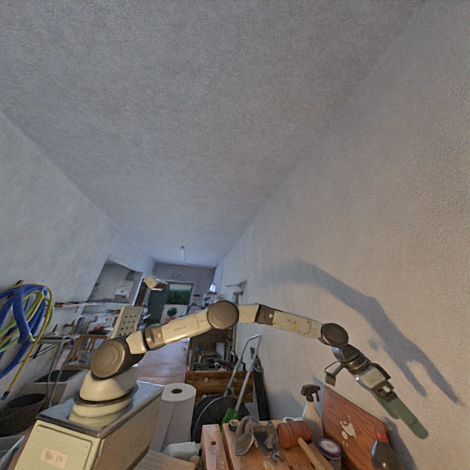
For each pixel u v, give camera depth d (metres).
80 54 0.915
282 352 1.303
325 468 0.564
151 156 1.558
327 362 0.893
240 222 2.760
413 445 0.534
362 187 0.873
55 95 1.114
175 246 4.317
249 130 1.264
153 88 1.052
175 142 1.403
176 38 0.843
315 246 1.164
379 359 0.667
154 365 3.304
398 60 0.773
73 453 0.391
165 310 7.788
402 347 0.603
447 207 0.558
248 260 2.597
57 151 1.567
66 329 2.408
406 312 0.610
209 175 1.740
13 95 1.133
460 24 0.584
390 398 0.388
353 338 0.784
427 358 0.539
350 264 0.873
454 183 0.554
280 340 1.358
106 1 0.747
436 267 0.560
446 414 0.481
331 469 0.592
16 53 0.922
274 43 0.835
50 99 1.140
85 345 3.987
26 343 1.760
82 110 1.196
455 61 0.588
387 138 0.779
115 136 1.381
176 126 1.276
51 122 1.299
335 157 1.081
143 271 5.464
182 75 0.980
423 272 0.590
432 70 0.647
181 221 2.845
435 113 0.626
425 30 0.681
